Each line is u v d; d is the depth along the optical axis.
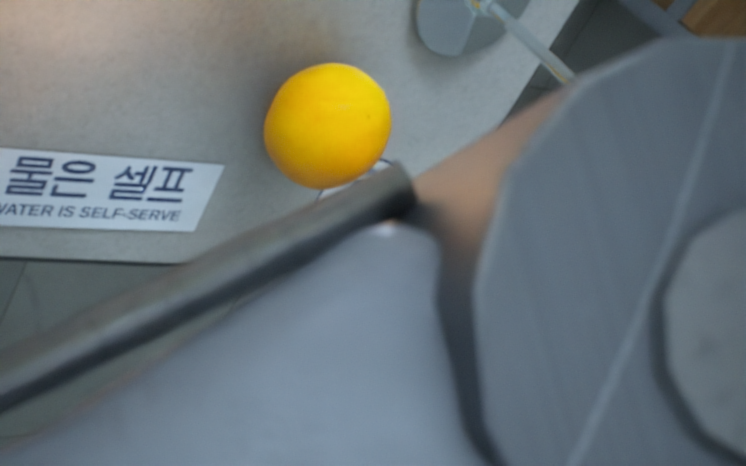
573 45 1.994
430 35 0.662
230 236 0.695
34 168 0.587
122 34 0.562
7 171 0.579
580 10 1.943
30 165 0.584
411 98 0.697
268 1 0.594
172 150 0.627
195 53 0.592
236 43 0.601
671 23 1.319
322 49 0.634
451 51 0.680
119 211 0.635
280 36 0.613
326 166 0.602
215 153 0.645
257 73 0.622
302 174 0.608
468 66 0.704
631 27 2.043
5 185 0.584
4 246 0.611
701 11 1.300
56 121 0.576
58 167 0.594
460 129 0.739
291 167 0.608
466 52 0.687
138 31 0.565
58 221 0.618
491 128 0.754
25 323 1.765
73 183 0.606
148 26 0.566
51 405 1.918
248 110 0.636
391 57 0.665
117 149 0.607
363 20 0.636
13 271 1.684
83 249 0.641
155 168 0.628
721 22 1.319
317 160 0.600
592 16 1.969
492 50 0.705
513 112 2.031
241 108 0.632
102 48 0.561
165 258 0.679
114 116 0.592
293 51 0.625
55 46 0.547
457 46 0.679
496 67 0.717
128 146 0.610
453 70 0.699
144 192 0.635
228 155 0.651
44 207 0.607
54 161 0.590
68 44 0.550
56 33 0.543
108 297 1.819
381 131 0.612
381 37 0.651
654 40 2.102
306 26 0.618
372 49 0.653
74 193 0.611
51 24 0.538
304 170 0.605
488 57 0.708
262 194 0.685
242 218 0.690
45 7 0.531
